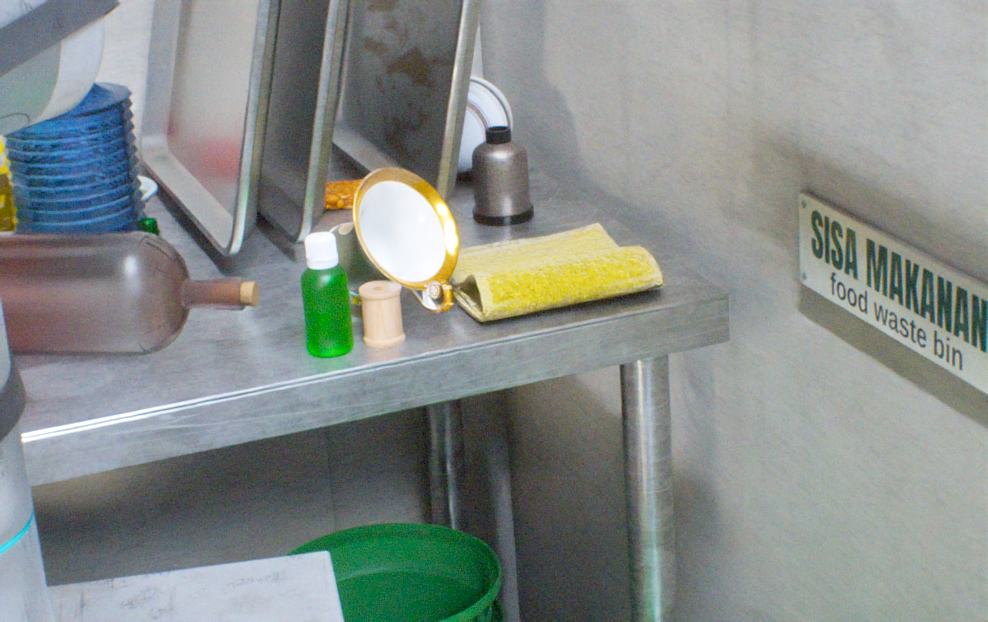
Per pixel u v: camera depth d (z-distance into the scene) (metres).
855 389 1.498
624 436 1.636
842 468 1.540
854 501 1.531
